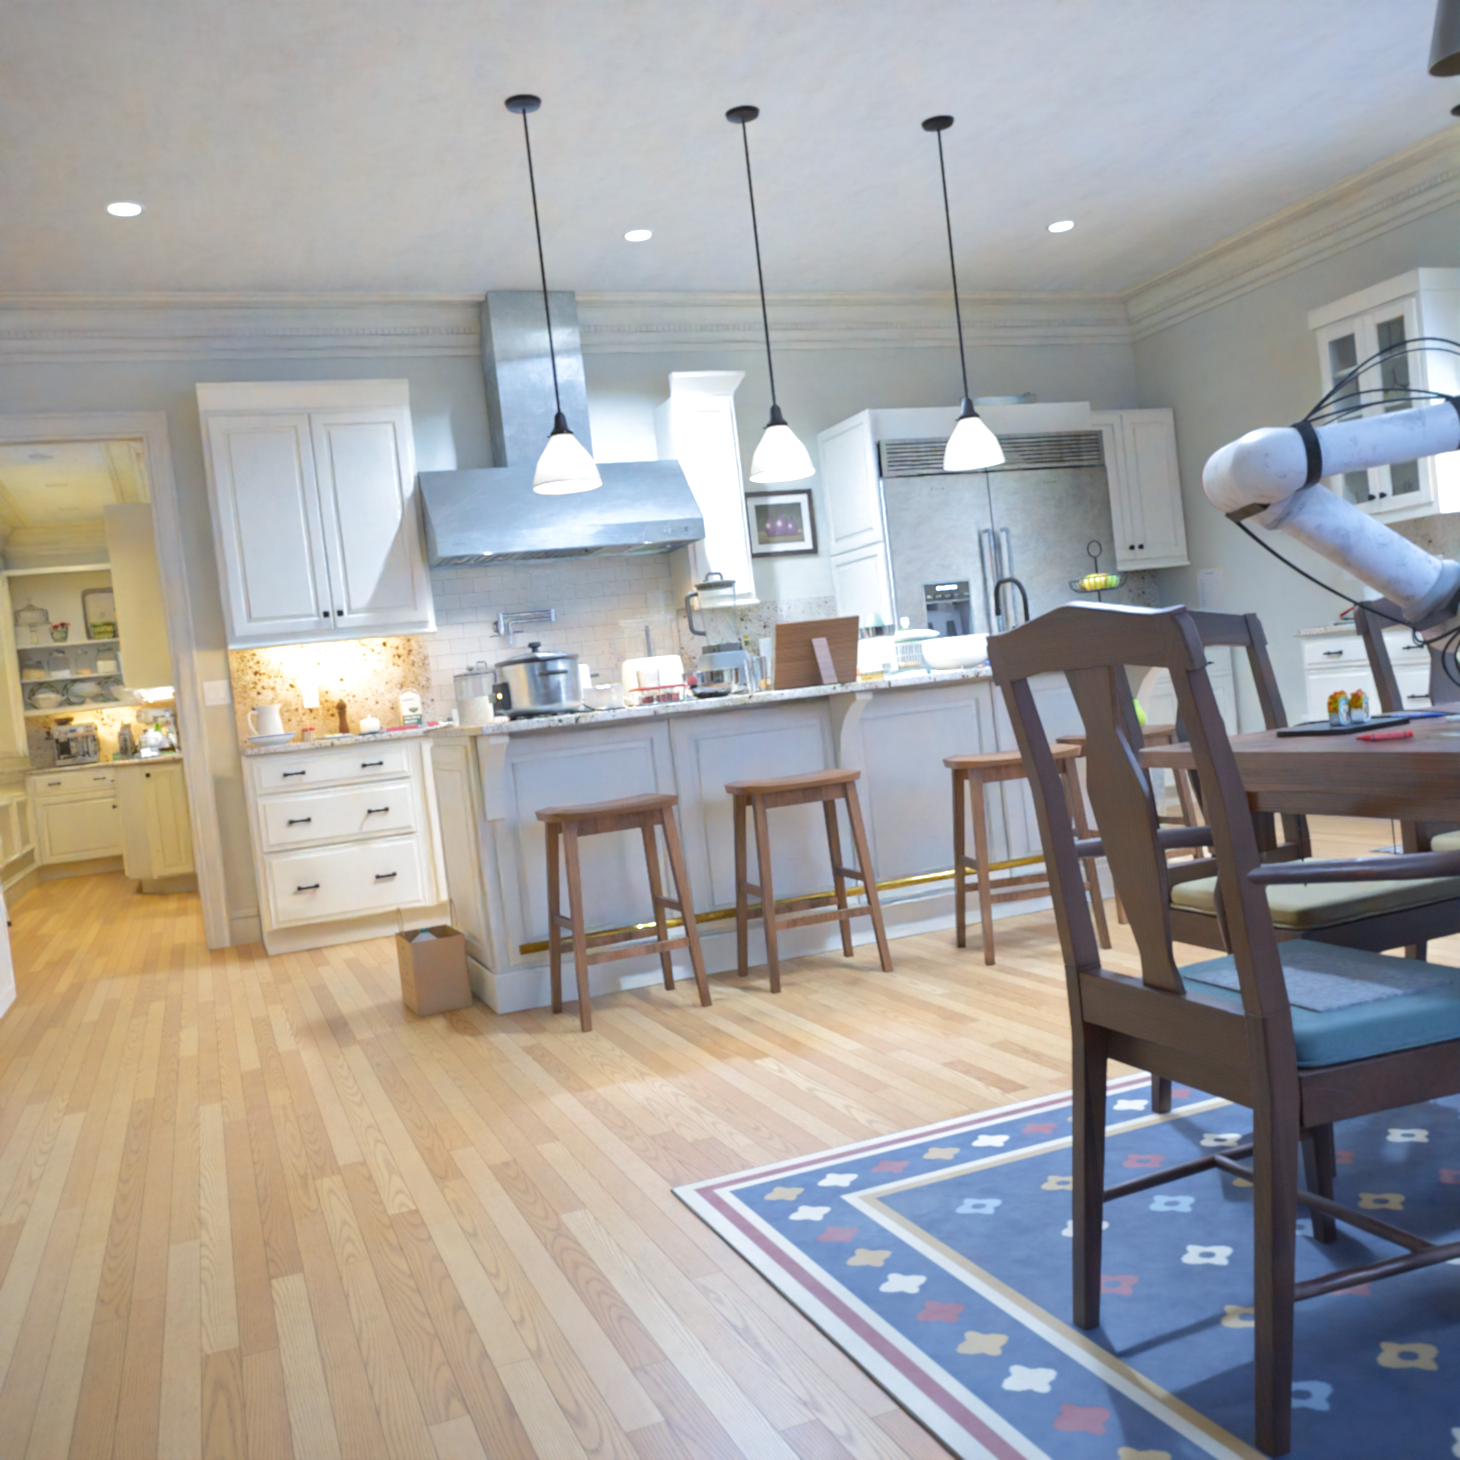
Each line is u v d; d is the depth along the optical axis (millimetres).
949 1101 3044
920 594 7229
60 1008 5470
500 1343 2119
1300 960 1962
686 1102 3257
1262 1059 1604
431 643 7000
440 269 6425
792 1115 3070
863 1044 3591
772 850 4801
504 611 7135
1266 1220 1606
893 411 7295
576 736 4553
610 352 7351
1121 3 4541
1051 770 1931
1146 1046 1885
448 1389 1993
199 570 6623
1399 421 2101
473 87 4614
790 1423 1797
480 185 5467
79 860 11713
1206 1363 1820
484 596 7099
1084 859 4414
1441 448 2110
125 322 6455
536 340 6907
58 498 10917
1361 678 6408
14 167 4840
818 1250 2316
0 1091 4168
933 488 7263
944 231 6704
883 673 4733
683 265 6772
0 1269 2680
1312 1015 1695
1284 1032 1606
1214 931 2568
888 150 5583
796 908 4643
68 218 5342
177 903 8772
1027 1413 1748
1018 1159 2631
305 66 4343
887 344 7943
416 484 6676
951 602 7434
